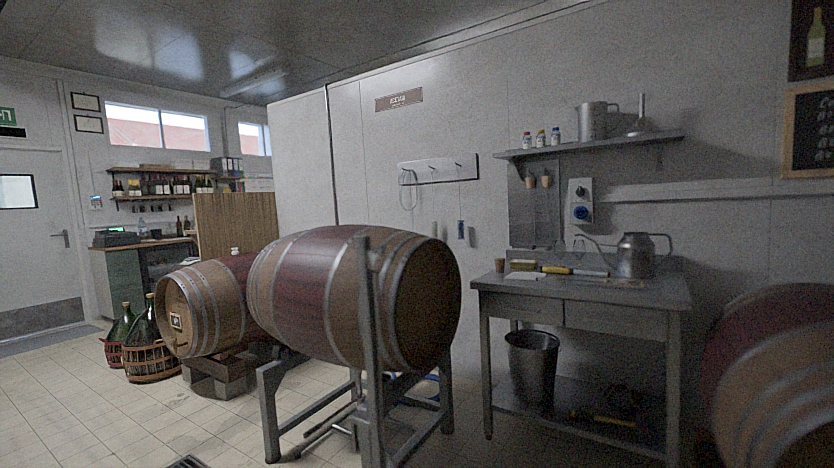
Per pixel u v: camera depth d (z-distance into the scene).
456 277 1.767
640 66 1.757
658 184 1.772
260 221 3.343
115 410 2.367
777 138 1.524
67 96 4.191
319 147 3.055
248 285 1.828
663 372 1.852
